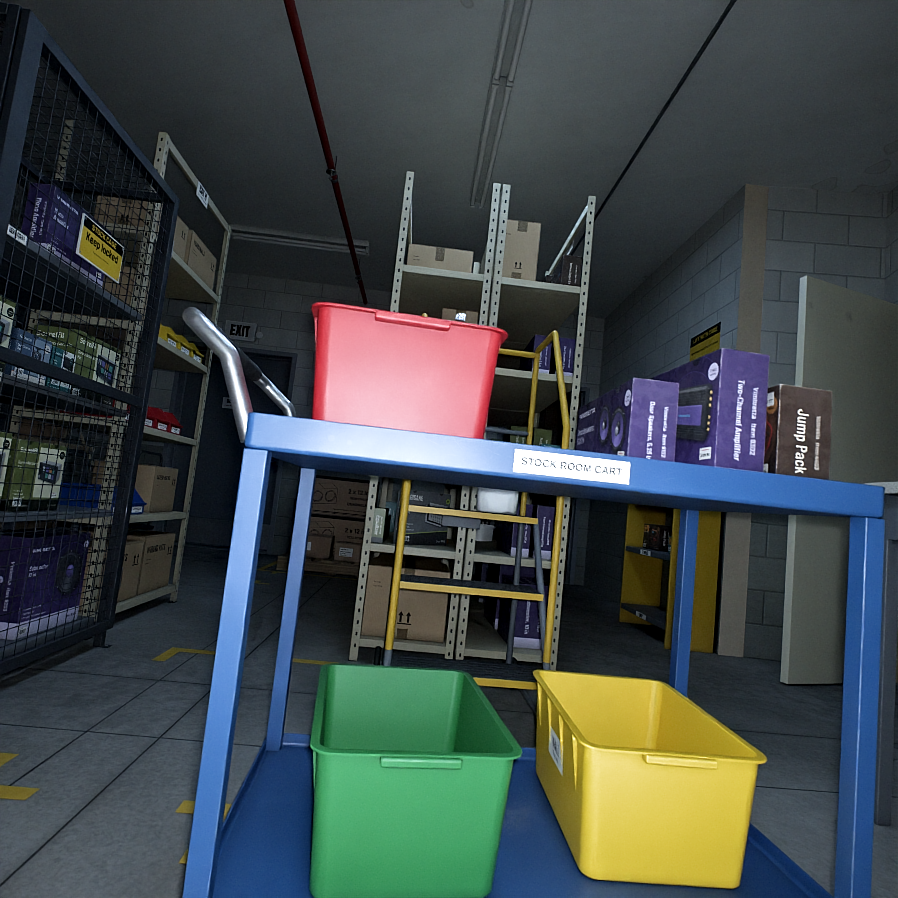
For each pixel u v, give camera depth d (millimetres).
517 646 2638
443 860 762
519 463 749
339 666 1101
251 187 4367
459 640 2524
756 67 2745
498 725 880
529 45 2760
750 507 884
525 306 2949
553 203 4147
